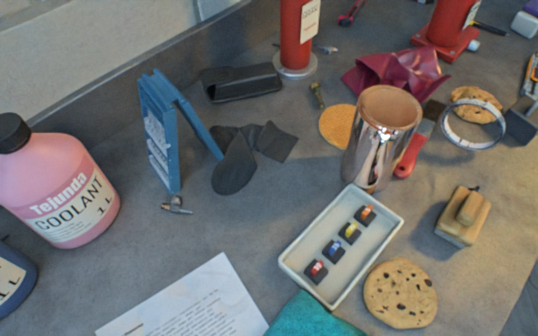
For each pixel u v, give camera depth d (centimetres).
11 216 49.4
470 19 66.0
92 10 46.2
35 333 40.2
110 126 57.1
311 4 56.8
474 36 72.7
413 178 53.6
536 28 73.0
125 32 51.9
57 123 49.6
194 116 43.6
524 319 124.2
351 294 43.4
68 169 38.3
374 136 41.2
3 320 41.1
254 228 48.5
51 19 42.8
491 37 75.6
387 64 60.8
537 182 53.1
